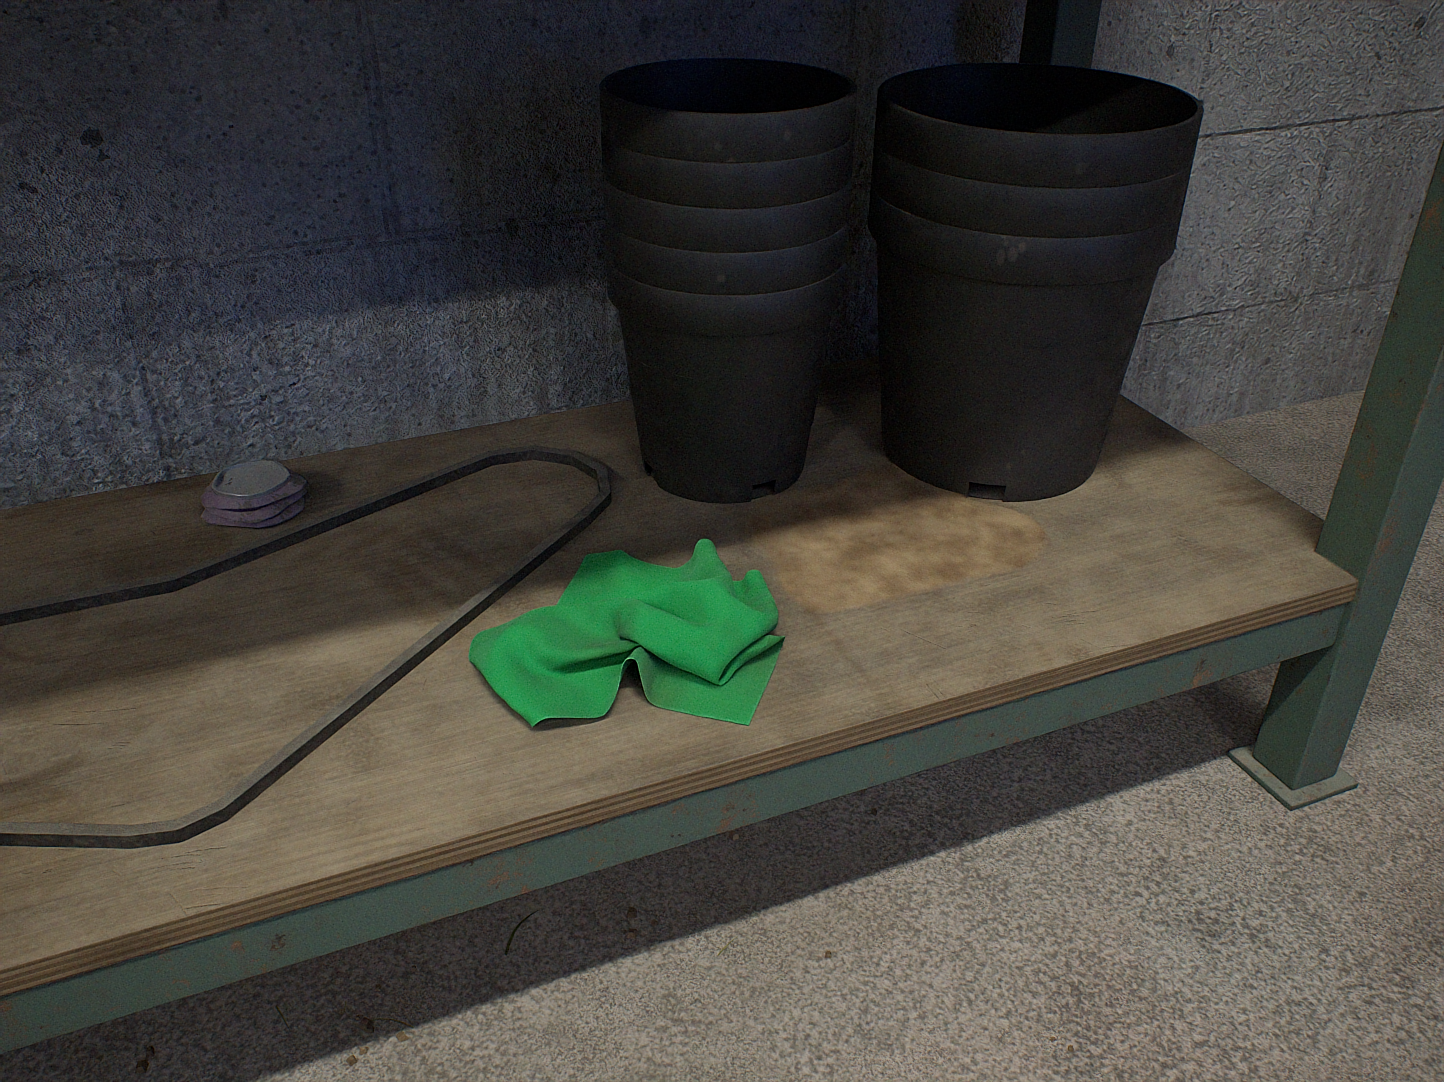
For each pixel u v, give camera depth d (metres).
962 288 0.859
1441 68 1.377
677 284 0.837
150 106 0.898
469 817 0.666
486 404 1.120
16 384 0.956
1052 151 0.788
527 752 0.710
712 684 0.761
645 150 0.801
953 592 0.849
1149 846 0.924
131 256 0.943
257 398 1.034
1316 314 1.493
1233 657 0.855
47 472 0.997
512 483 0.971
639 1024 0.791
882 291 0.936
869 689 0.760
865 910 0.871
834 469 0.995
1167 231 0.853
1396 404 0.809
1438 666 1.111
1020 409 0.900
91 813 0.666
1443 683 1.091
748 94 0.925
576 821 0.681
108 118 0.892
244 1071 0.761
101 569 0.865
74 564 0.870
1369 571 0.858
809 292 0.855
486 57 0.973
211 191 0.942
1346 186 1.408
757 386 0.885
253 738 0.718
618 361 1.151
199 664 0.776
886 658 0.787
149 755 0.705
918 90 0.949
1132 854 0.917
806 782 0.744
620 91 0.878
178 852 0.643
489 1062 0.767
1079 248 0.821
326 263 1.002
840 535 0.904
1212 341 1.446
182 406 1.013
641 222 0.829
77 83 0.873
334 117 0.951
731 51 1.048
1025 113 0.981
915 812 0.952
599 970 0.826
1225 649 0.847
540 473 0.985
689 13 1.018
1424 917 0.870
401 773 0.694
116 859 0.639
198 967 0.629
